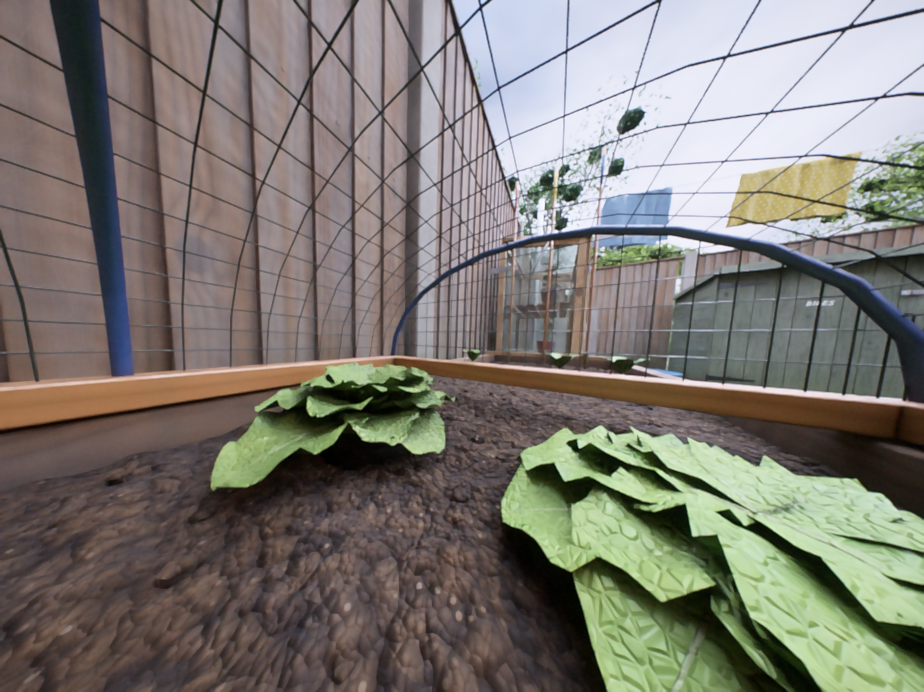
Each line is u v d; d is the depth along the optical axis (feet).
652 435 0.754
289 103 1.101
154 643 0.231
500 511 0.408
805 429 0.646
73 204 0.631
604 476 0.352
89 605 0.251
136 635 0.235
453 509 0.409
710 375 6.659
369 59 1.507
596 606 0.219
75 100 0.309
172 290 0.795
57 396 0.466
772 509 0.285
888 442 0.504
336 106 1.320
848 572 0.182
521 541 0.358
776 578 0.189
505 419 0.898
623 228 0.763
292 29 1.094
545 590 0.287
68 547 0.317
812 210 3.928
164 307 0.799
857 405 0.516
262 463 0.419
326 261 1.315
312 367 0.953
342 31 1.329
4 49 0.539
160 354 0.797
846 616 0.169
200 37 0.824
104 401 0.515
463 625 0.244
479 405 1.087
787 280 5.796
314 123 1.197
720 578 0.199
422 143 1.926
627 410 1.104
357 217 1.485
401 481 0.496
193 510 0.399
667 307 9.172
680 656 0.184
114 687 0.201
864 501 0.281
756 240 0.604
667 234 0.709
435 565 0.304
